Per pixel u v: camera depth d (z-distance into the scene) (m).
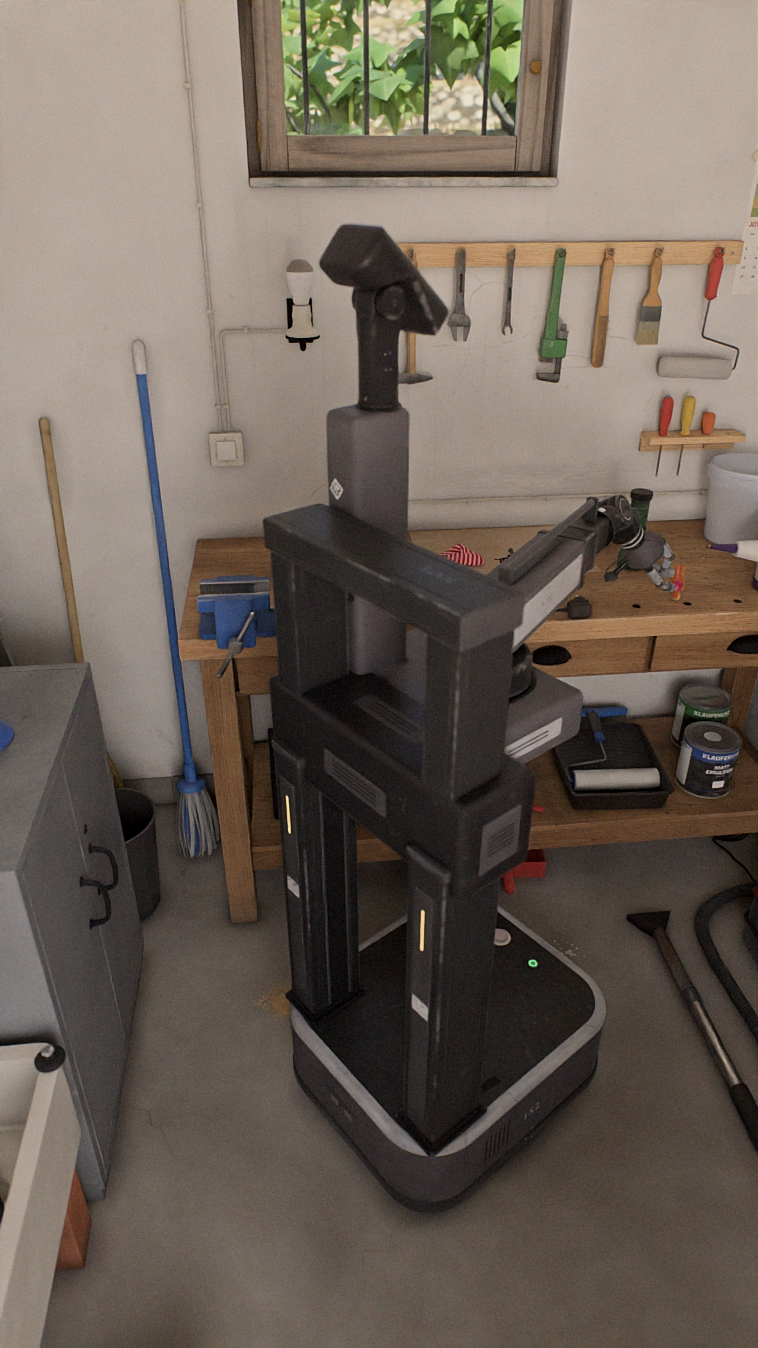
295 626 1.336
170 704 2.593
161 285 2.026
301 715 1.404
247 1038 2.028
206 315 2.069
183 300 2.047
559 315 2.157
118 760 2.672
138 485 2.254
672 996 2.131
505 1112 1.616
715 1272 1.602
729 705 2.524
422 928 1.302
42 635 2.436
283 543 1.275
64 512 2.268
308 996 1.750
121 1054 1.894
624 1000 2.120
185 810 2.501
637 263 2.099
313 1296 1.568
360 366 1.259
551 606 1.497
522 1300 1.562
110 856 1.726
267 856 2.257
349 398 2.202
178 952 2.247
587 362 2.223
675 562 2.204
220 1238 1.652
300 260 1.842
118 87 1.829
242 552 2.257
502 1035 1.743
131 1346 1.501
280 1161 1.779
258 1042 2.018
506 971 1.880
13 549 2.303
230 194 1.949
